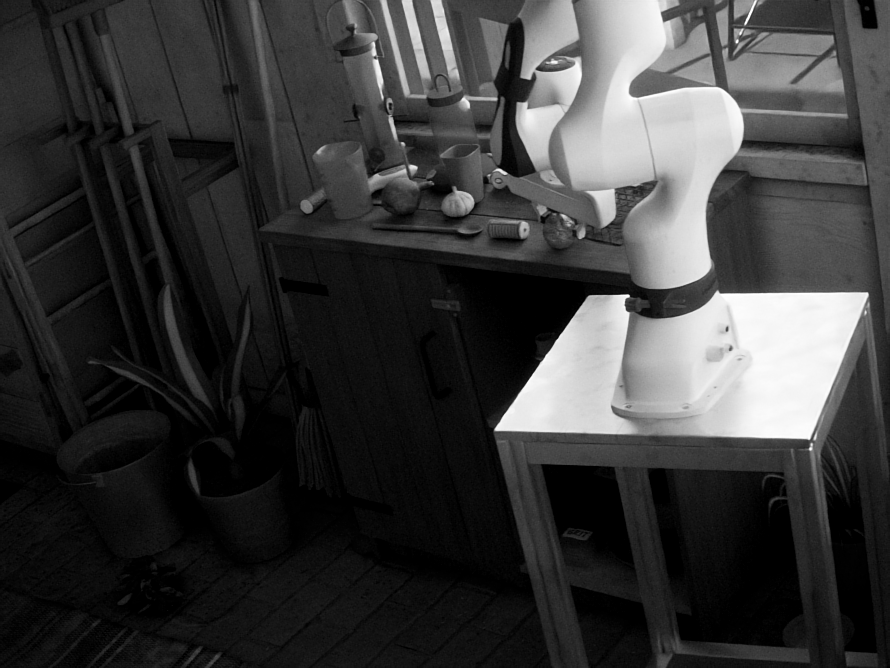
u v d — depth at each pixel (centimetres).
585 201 262.9
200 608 347.2
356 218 306.9
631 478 260.8
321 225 307.9
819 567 210.2
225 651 331.2
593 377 228.0
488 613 322.4
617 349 233.7
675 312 215.3
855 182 271.6
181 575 361.1
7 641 350.8
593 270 263.5
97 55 392.6
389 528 336.7
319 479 375.0
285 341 380.2
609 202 262.1
